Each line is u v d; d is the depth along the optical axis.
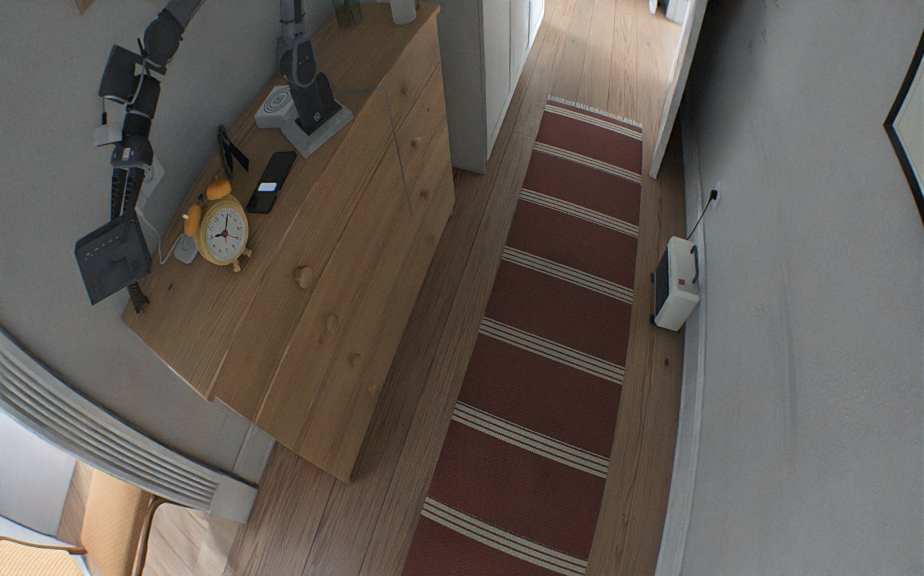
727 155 1.235
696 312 1.345
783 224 0.765
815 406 0.518
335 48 0.994
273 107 0.837
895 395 0.284
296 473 1.338
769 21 0.827
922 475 0.182
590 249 1.632
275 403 0.777
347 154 0.844
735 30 1.150
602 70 2.238
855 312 0.429
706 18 1.562
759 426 0.733
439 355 1.497
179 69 0.687
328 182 0.802
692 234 1.551
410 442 1.361
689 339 1.368
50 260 0.463
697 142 1.662
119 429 0.679
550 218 1.724
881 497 0.265
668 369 1.367
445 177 1.524
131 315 0.656
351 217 0.930
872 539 0.257
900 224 0.301
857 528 0.302
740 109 1.115
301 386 0.868
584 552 1.127
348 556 1.197
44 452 1.141
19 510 0.906
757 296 0.878
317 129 0.792
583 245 1.644
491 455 1.308
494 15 1.402
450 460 1.315
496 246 1.691
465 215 1.783
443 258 1.690
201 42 0.722
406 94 0.999
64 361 0.524
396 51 0.936
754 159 0.980
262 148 0.823
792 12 0.663
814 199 0.612
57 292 0.491
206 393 0.560
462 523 1.218
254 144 0.836
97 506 0.846
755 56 0.964
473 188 1.852
